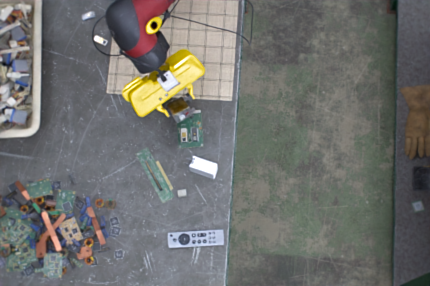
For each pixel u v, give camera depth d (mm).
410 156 2860
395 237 2814
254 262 2972
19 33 2193
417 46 2982
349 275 2956
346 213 3011
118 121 2190
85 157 2167
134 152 2169
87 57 2236
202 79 2215
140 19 1894
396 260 2795
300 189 3035
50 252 2097
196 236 2101
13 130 2099
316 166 3055
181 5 2267
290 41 3177
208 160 2161
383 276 2953
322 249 2980
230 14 2260
